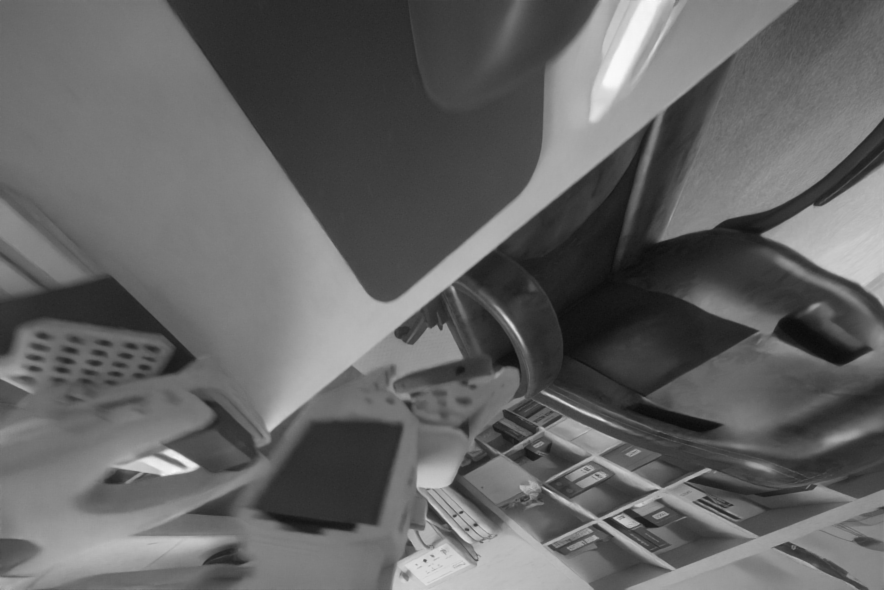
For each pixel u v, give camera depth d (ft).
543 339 1.147
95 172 0.396
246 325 0.656
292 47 0.370
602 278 1.884
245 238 0.523
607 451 4.610
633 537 4.081
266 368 0.774
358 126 0.454
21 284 0.388
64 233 0.431
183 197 0.449
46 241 0.366
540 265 1.567
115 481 1.710
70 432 0.242
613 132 0.628
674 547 4.413
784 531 3.125
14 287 0.388
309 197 0.503
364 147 0.477
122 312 0.448
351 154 0.478
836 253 6.333
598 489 5.336
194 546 3.490
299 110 0.416
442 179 0.562
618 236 1.647
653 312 1.687
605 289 1.846
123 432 0.255
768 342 1.497
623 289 1.785
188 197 0.452
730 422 1.510
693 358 1.609
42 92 0.334
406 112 0.463
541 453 5.686
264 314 0.652
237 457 0.366
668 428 1.582
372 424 0.180
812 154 3.432
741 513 4.188
